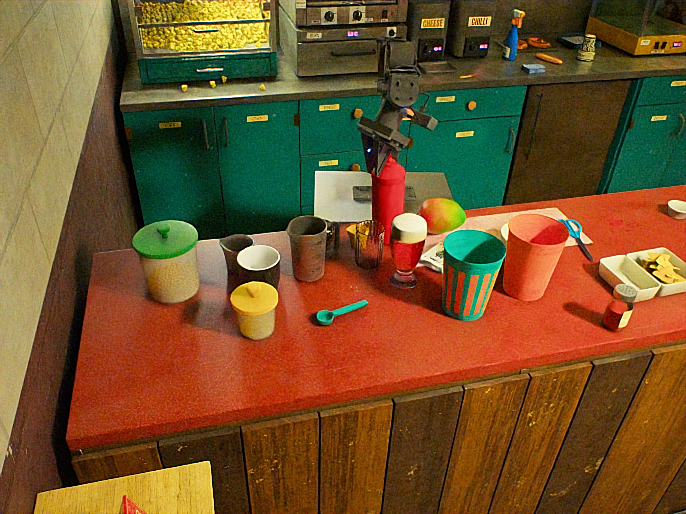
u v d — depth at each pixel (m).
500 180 2.882
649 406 1.320
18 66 1.062
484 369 1.118
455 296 1.180
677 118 2.931
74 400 1.019
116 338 1.148
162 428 0.994
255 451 1.065
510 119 2.693
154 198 2.484
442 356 1.128
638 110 2.842
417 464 1.221
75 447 0.970
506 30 3.136
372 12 2.409
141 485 0.888
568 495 1.478
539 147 2.862
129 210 2.356
